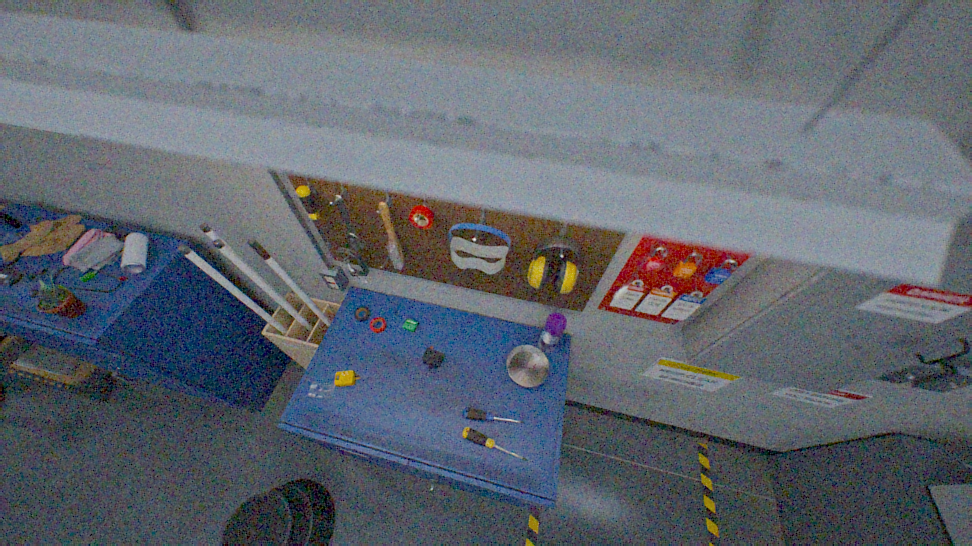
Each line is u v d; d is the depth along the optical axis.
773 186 0.276
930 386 0.935
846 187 0.263
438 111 0.302
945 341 0.684
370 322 1.297
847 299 0.657
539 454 1.058
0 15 0.428
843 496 1.431
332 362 1.226
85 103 0.380
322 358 1.235
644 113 0.300
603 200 0.303
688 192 0.292
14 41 0.384
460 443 1.075
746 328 0.807
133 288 1.233
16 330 1.340
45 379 1.742
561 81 0.333
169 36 0.392
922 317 0.647
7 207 1.470
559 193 0.308
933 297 0.604
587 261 0.899
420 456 1.054
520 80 0.334
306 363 1.780
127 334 1.210
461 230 0.922
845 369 0.844
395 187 0.331
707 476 1.811
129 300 1.205
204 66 0.350
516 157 0.312
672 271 0.846
